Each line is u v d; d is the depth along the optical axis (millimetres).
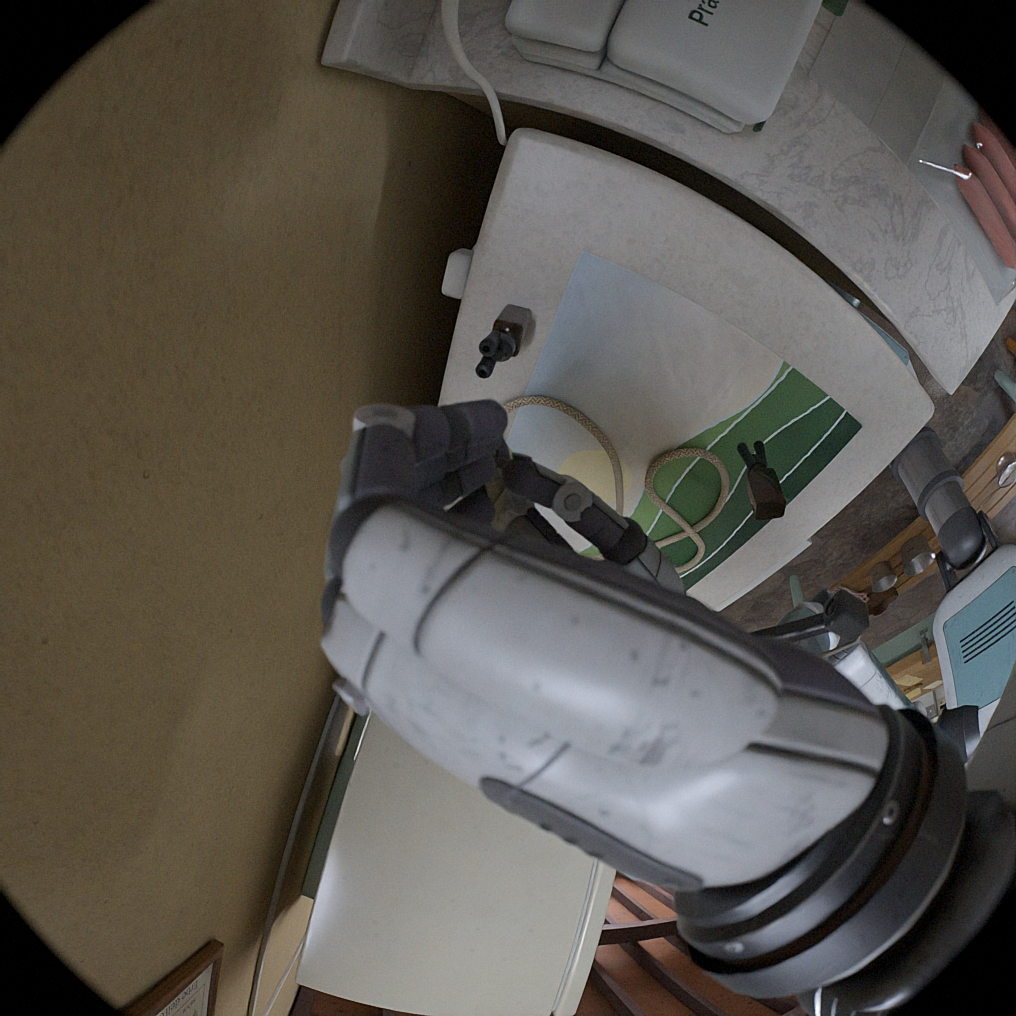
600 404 373
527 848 574
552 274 284
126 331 98
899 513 1209
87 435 96
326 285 258
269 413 262
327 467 424
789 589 1834
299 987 737
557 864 560
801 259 367
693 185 327
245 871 327
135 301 95
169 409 151
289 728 510
